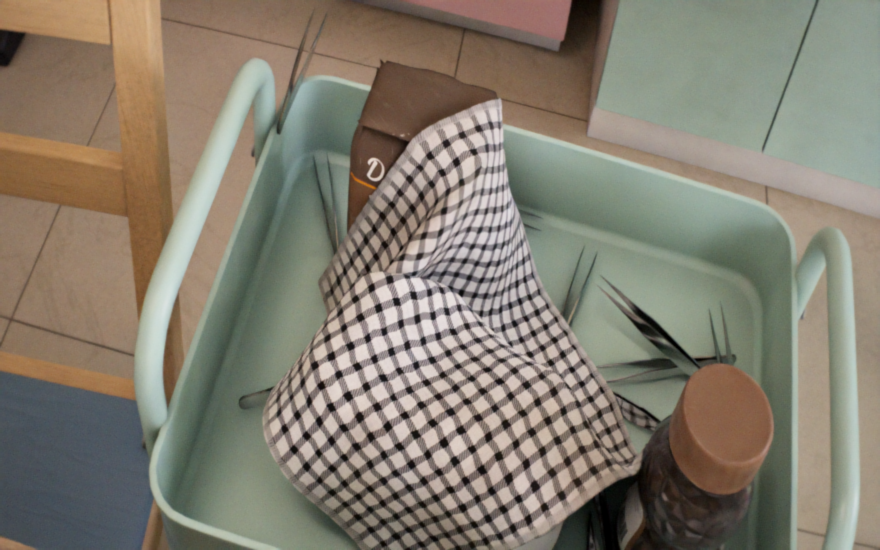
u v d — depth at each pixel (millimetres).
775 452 687
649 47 1599
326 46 1867
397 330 622
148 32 712
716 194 764
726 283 809
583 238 818
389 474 606
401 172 649
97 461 890
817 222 1766
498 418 598
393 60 1864
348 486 620
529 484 581
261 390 717
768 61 1565
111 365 1477
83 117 1723
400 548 641
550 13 1808
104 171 795
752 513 702
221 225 1630
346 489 622
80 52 1804
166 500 639
